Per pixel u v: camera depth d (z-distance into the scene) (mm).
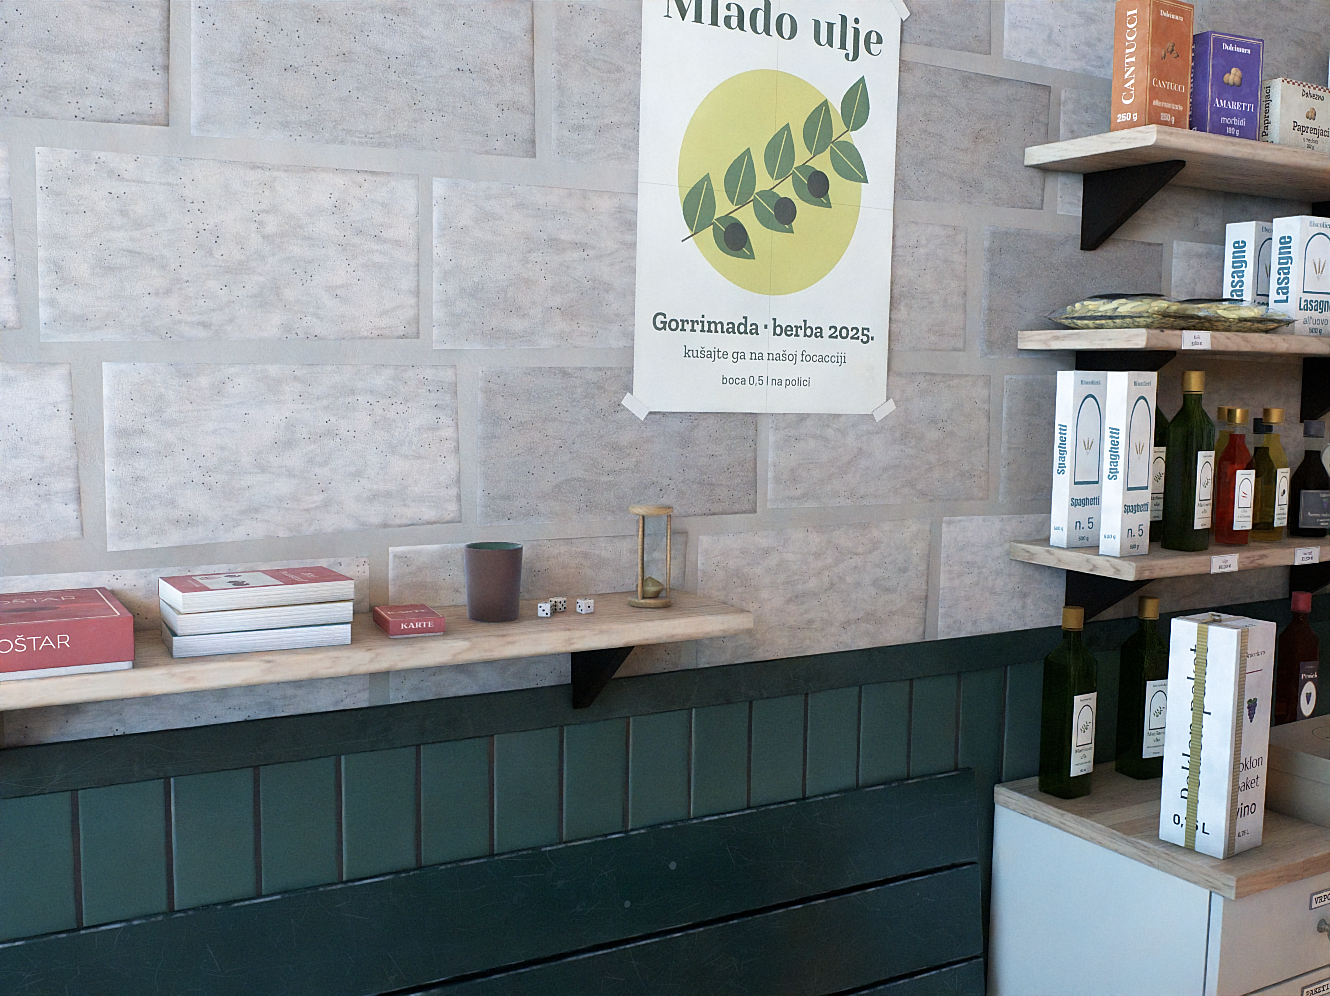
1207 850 1800
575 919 1724
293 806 1553
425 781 1633
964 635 2059
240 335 1473
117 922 1456
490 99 1592
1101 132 2105
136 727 1458
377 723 1586
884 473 1949
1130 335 1858
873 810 1971
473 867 1657
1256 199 2309
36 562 1393
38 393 1377
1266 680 1805
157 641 1390
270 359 1494
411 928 1615
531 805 1709
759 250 1797
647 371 1729
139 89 1396
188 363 1450
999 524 2075
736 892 1848
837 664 1927
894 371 1942
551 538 1691
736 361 1796
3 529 1373
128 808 1460
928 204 1944
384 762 1603
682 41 1708
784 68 1790
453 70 1565
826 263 1855
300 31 1472
